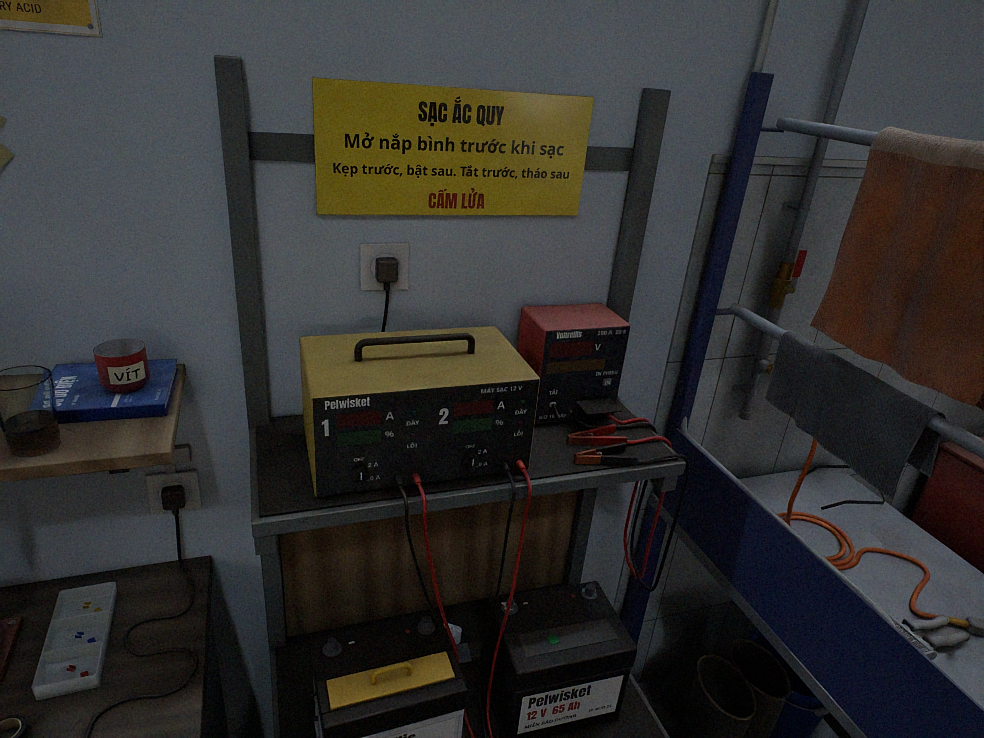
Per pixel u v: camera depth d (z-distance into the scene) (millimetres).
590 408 1185
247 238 993
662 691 1861
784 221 1355
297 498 965
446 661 1127
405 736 1087
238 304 1032
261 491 973
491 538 1458
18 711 949
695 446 1384
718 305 1395
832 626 1071
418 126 1030
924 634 1226
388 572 1403
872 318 1023
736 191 1228
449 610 1496
